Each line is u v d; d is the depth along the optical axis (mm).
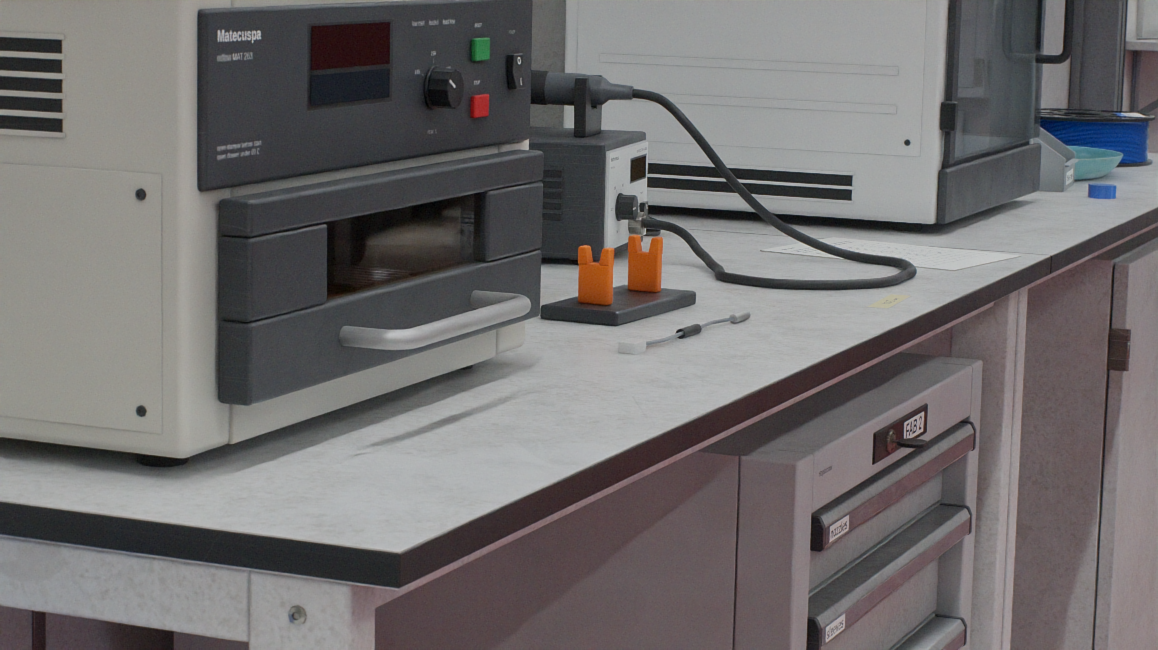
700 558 2093
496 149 1805
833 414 2254
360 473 1495
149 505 1403
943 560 2562
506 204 1768
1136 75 6740
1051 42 6308
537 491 1465
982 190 2845
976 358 2591
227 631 1364
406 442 1587
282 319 1500
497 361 1886
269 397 1493
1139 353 3296
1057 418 3254
